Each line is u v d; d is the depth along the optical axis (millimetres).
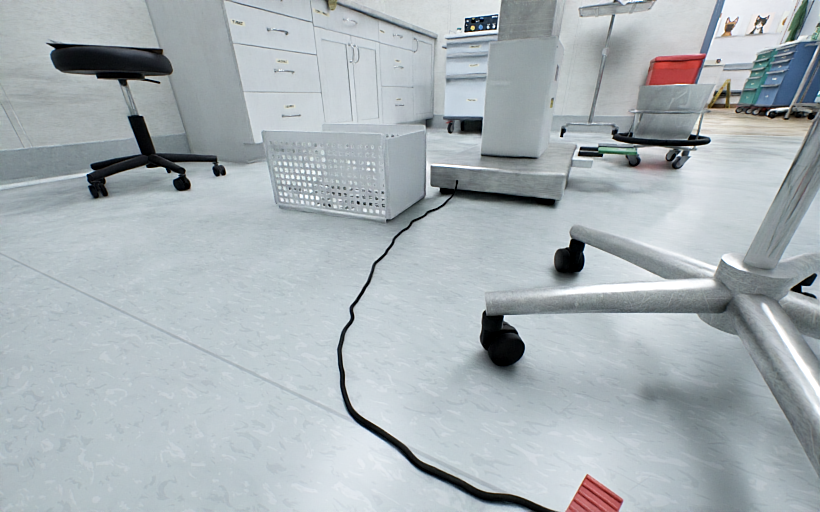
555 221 940
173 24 1688
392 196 954
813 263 446
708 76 7405
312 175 1002
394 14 3488
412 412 376
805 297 331
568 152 1370
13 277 682
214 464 325
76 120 1568
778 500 289
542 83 1134
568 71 3017
